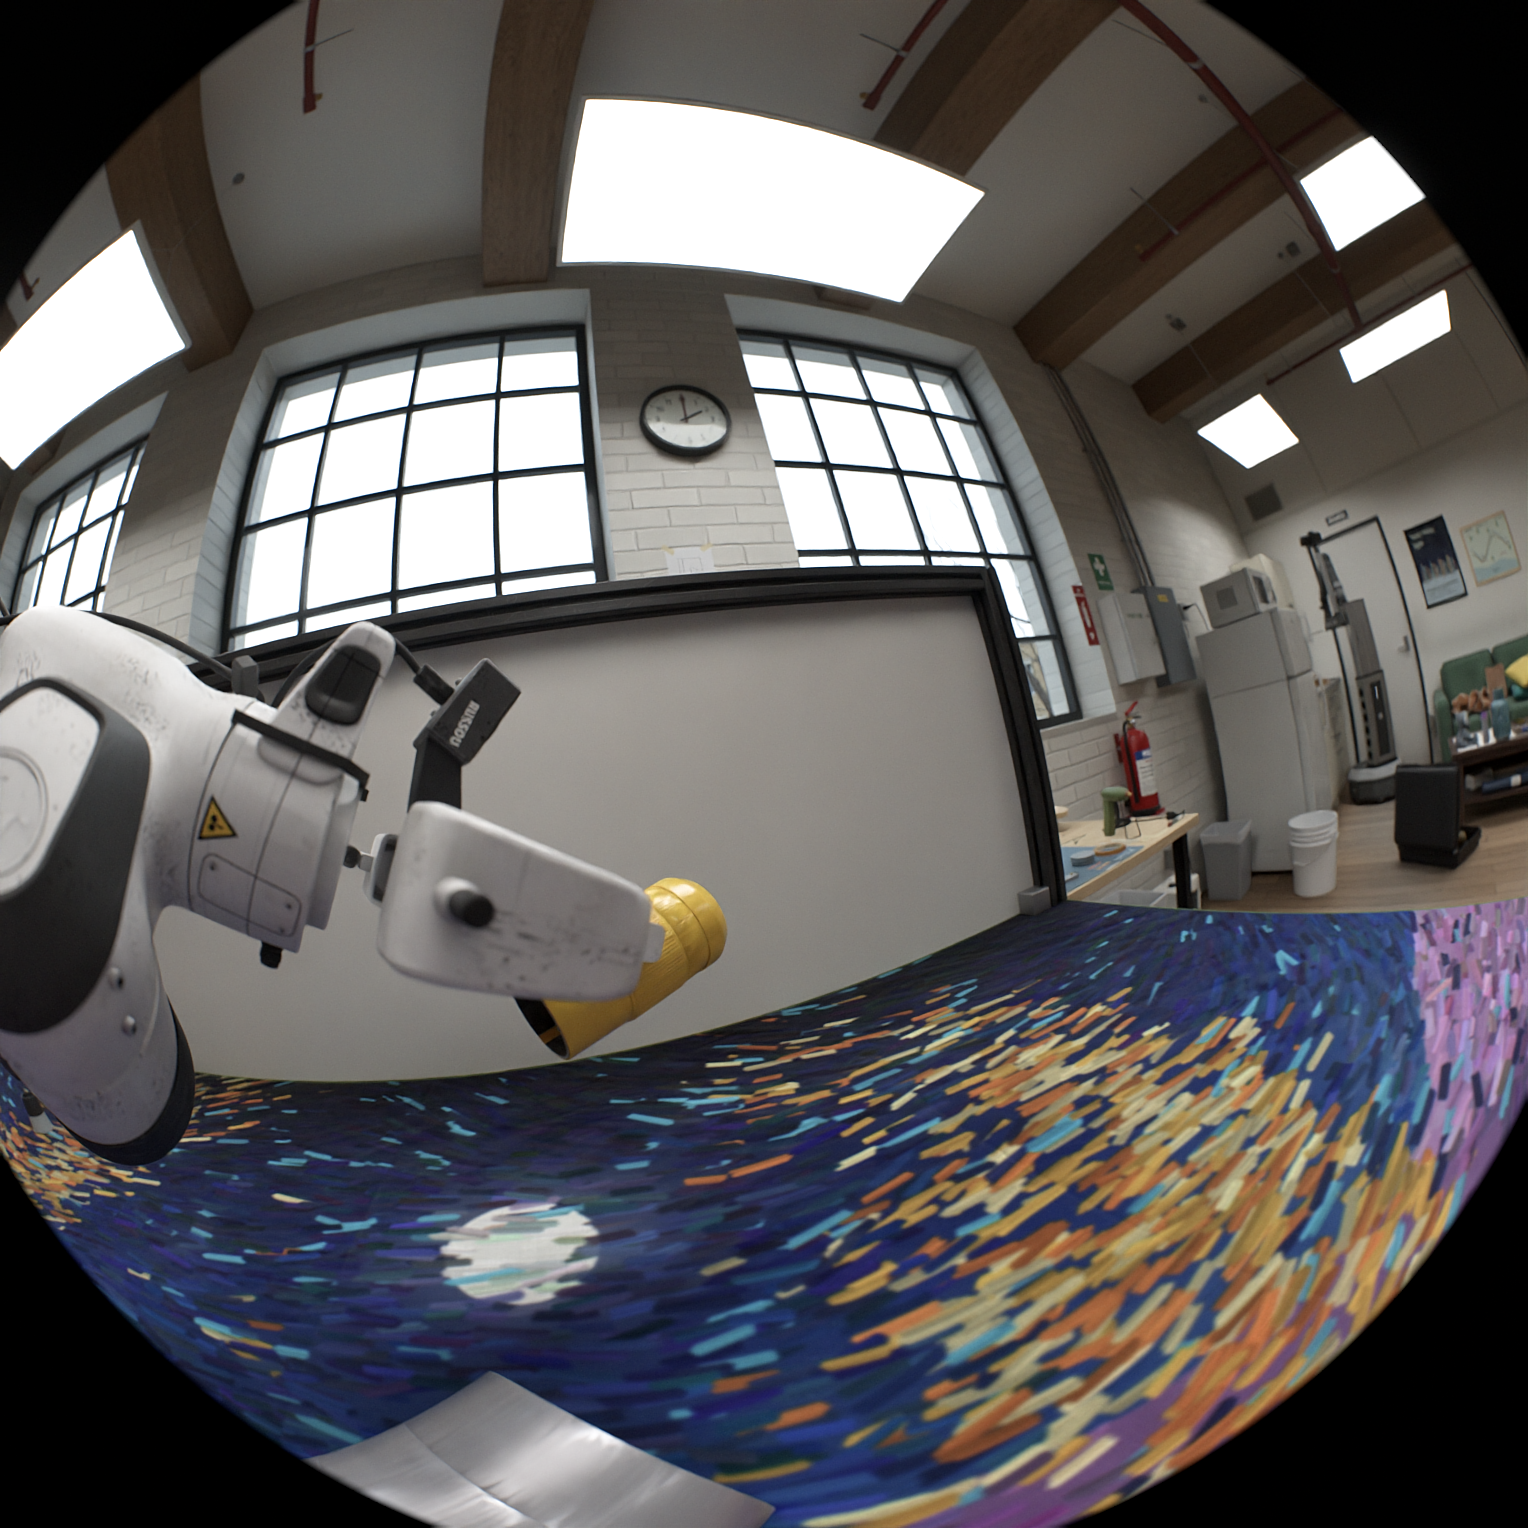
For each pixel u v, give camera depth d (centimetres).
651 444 163.7
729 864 64.6
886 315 217.2
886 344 233.9
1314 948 29.0
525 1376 10.4
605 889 14.8
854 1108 37.6
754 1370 12.2
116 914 5.7
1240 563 288.8
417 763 20.2
